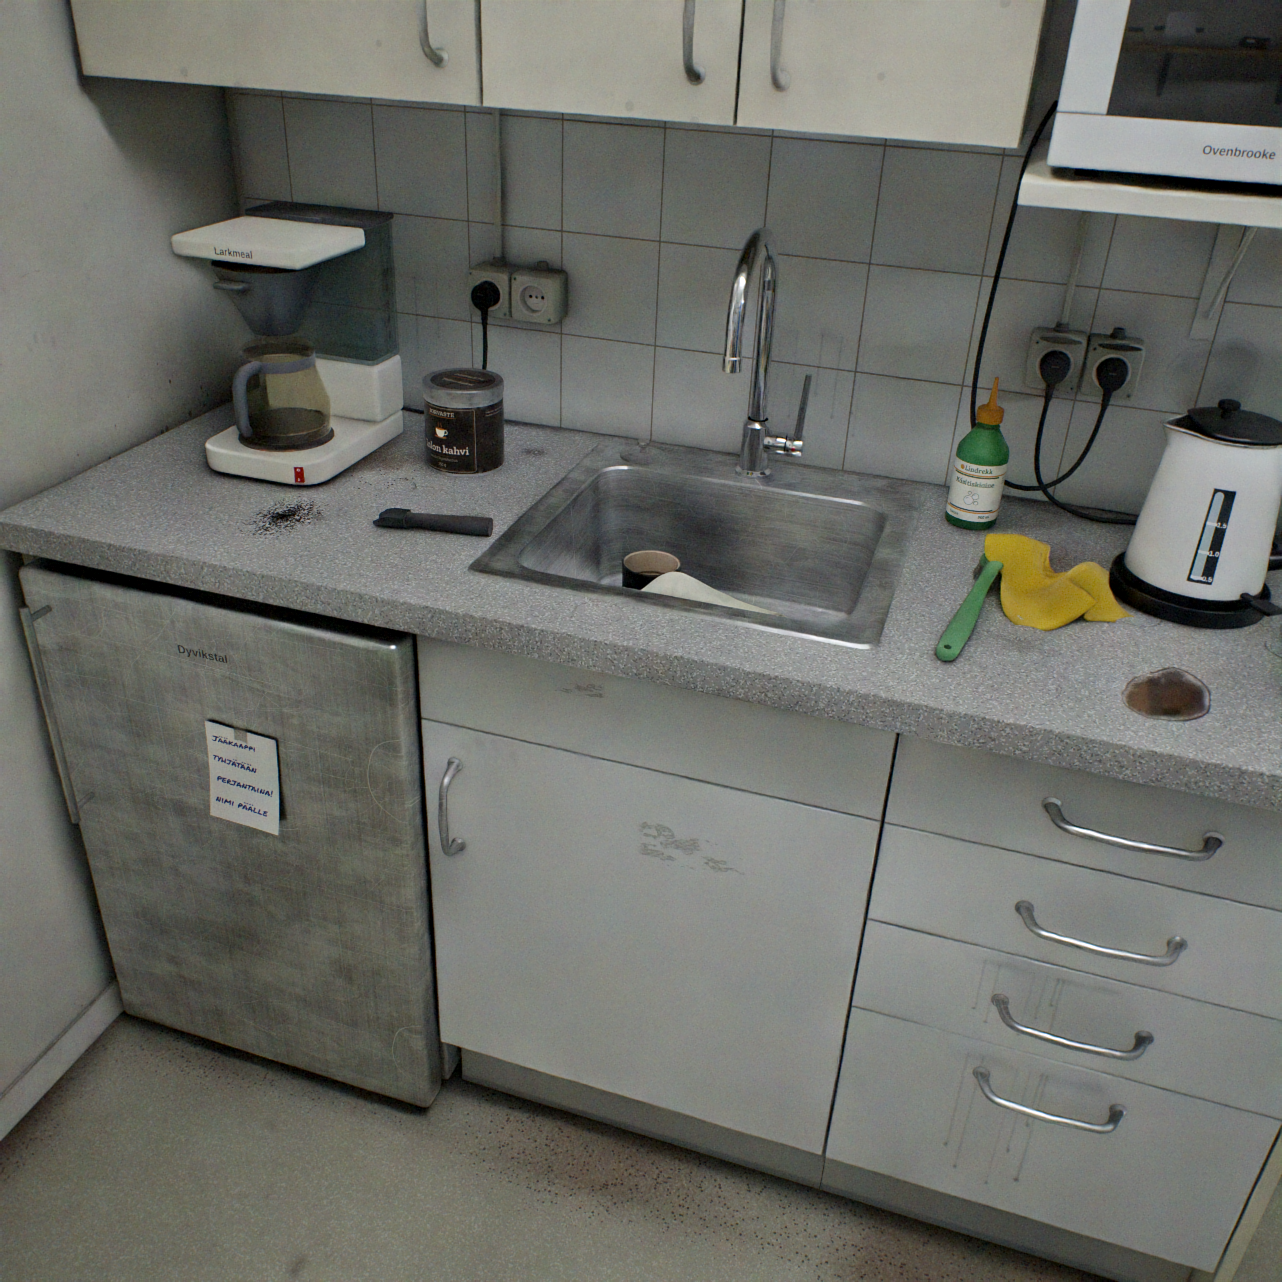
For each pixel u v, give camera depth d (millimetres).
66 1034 1852
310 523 1526
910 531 1570
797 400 1737
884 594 1405
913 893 1363
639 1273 1618
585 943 1569
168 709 1556
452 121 1708
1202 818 1206
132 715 1584
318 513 1553
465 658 1412
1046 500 1689
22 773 1666
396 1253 1629
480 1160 1760
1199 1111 1378
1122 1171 1457
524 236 1753
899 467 1735
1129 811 1229
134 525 1500
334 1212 1678
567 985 1618
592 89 1319
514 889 1565
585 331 1791
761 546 1726
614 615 1342
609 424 1850
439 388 1630
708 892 1461
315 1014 1760
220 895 1701
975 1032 1429
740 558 1743
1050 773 1237
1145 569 1395
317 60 1402
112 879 1764
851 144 1555
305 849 1598
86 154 1566
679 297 1722
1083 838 1260
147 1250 1619
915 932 1389
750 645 1294
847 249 1617
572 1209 1697
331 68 1401
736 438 1794
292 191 1837
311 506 1573
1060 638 1336
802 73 1245
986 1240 1680
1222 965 1278
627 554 1796
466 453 1666
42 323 1549
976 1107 1485
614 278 1739
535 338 1822
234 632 1456
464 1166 1751
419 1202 1697
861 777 1313
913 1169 1570
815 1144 1608
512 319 1820
